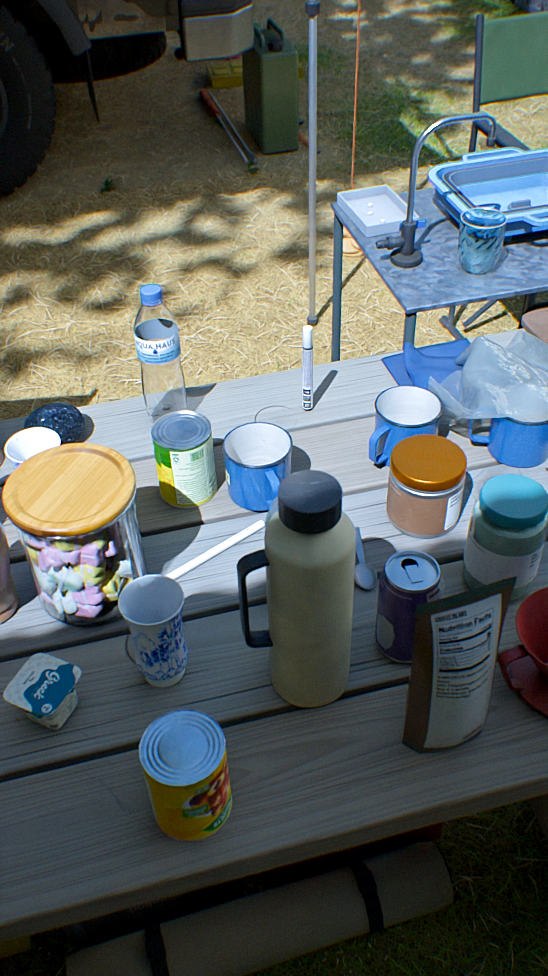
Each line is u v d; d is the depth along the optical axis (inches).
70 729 35.96
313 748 35.02
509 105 164.70
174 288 119.22
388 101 166.18
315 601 31.74
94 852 32.17
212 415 50.89
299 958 56.75
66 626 39.87
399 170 144.13
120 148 154.86
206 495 45.24
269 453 46.40
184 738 30.99
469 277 63.03
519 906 58.66
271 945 53.97
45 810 33.42
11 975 56.50
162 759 30.42
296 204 136.81
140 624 33.86
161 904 57.48
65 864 31.88
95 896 31.02
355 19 206.61
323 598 31.69
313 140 95.44
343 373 53.55
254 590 41.12
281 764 34.54
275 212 135.12
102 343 109.90
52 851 32.24
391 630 36.41
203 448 43.25
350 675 37.50
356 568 41.67
